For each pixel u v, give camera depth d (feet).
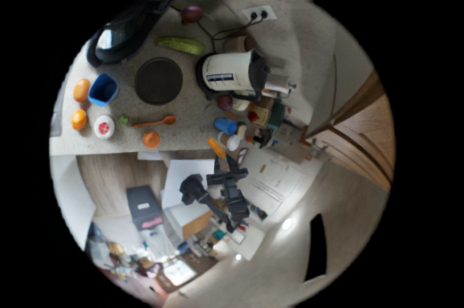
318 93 1.398
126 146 0.789
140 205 2.893
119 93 0.521
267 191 9.906
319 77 0.953
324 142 1.275
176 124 1.173
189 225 3.869
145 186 3.944
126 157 2.884
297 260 1.833
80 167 1.124
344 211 1.482
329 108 0.675
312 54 0.614
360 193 1.017
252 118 2.208
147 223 2.658
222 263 11.713
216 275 6.875
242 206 0.863
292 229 4.888
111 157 2.343
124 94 0.566
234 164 1.152
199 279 8.233
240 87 0.909
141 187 3.754
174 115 1.096
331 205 2.620
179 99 1.042
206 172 2.590
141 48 0.419
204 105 1.345
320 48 0.413
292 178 8.324
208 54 0.885
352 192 1.531
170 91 0.568
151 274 4.629
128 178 3.177
